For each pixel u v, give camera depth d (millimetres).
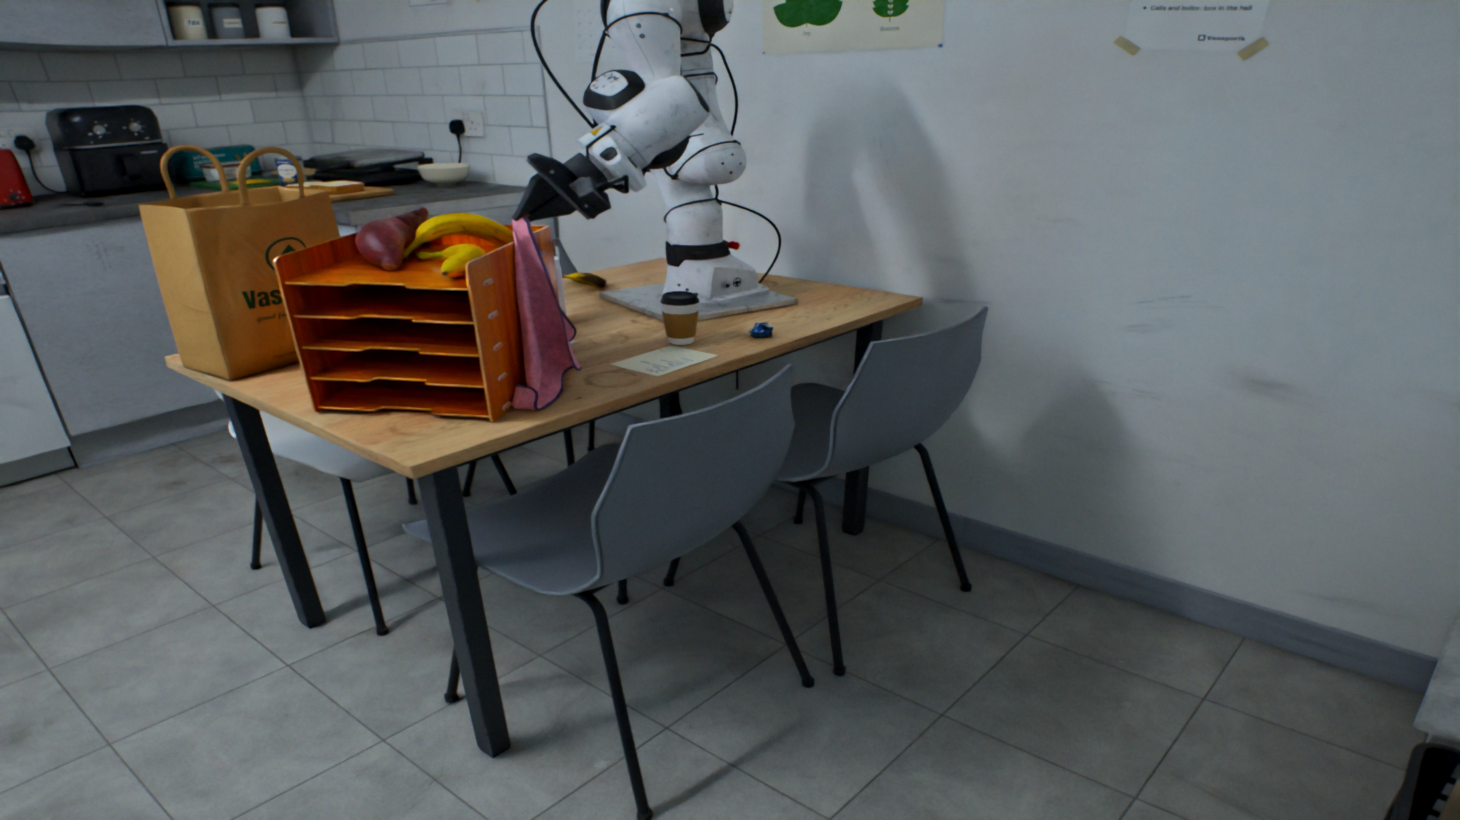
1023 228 1758
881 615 1888
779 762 1489
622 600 1925
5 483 2504
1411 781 1157
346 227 2231
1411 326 1412
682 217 1757
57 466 2597
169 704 1621
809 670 1717
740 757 1500
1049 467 1940
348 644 1805
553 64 2374
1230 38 1403
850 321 1736
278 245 1373
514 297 1274
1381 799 1376
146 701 1627
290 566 1770
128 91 2804
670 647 1787
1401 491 1520
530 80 2444
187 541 2208
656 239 2401
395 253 1230
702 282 1811
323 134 3235
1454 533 1490
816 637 1816
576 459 2665
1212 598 1812
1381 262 1403
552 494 1575
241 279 1360
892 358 1443
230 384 1402
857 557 2113
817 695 1648
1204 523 1774
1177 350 1670
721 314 1767
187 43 2613
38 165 2697
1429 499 1495
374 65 2868
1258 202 1483
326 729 1566
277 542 1742
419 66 2724
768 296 1876
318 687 1676
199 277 1332
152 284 2547
